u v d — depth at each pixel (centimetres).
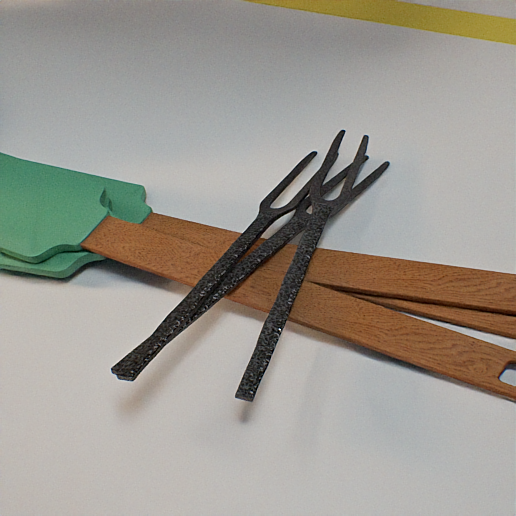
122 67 51.8
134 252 40.9
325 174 43.3
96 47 53.2
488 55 49.3
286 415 36.6
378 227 42.4
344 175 44.0
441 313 38.5
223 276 38.8
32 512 35.1
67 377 38.8
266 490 34.7
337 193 44.0
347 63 50.0
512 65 48.6
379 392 36.9
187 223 43.0
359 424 36.0
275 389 37.4
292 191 44.4
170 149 47.1
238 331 39.5
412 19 51.9
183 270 40.1
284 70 50.2
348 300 38.6
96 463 36.1
